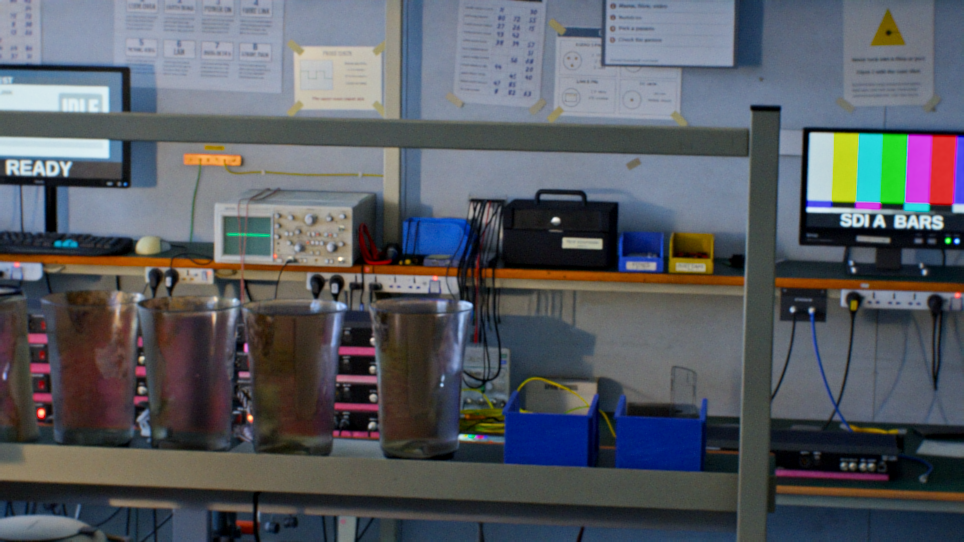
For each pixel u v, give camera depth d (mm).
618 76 5611
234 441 2782
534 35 5622
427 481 2594
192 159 5741
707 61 5473
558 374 5725
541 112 5646
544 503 2761
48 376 5097
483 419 5364
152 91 5751
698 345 5675
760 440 2511
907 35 5520
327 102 5702
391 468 2596
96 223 5811
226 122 2537
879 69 5538
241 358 5023
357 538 4895
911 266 5463
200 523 2906
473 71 5651
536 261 5387
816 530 5701
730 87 5585
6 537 2893
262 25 5696
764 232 2481
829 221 5353
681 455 2590
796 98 5571
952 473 5055
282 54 5700
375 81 5682
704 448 2720
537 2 5611
